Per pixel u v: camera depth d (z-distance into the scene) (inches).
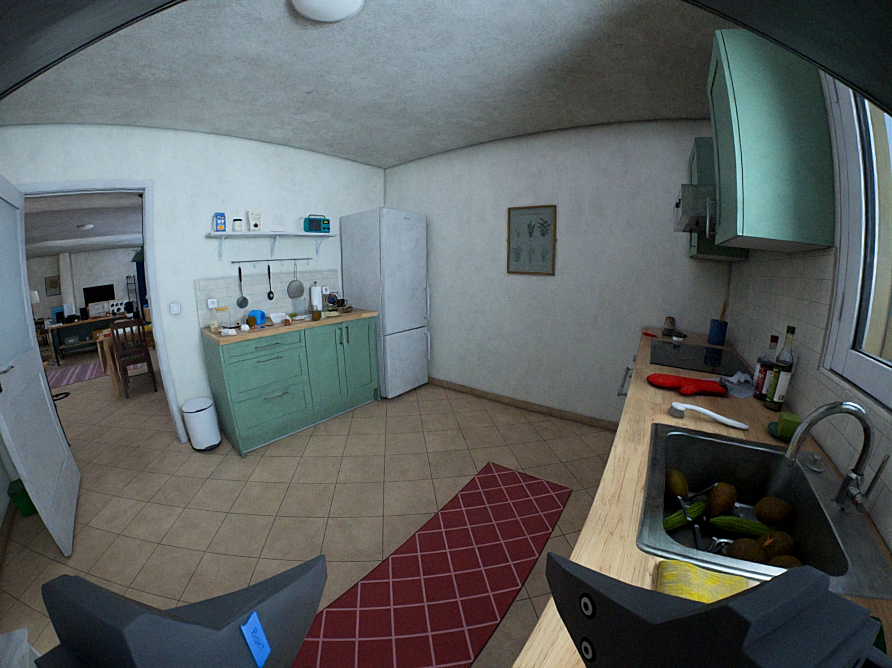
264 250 98.11
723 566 11.54
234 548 48.13
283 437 91.70
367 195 129.57
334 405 107.12
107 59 29.09
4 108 22.43
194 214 76.97
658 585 11.67
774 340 29.52
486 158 103.86
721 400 32.86
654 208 74.96
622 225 81.83
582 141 82.74
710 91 31.23
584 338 95.88
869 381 13.33
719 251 54.86
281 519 58.07
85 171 48.76
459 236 117.58
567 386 102.21
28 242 125.95
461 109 77.55
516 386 114.54
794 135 19.49
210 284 84.79
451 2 36.24
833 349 19.81
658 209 74.32
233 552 47.13
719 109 29.18
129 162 57.87
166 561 40.67
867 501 8.80
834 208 18.51
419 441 92.79
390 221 107.02
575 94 63.47
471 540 55.03
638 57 43.50
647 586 12.04
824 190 18.85
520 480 73.09
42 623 17.43
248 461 77.40
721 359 49.49
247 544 49.79
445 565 49.17
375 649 33.01
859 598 5.23
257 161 89.07
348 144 101.57
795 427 20.86
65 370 134.56
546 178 92.76
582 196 87.19
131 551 39.86
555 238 95.53
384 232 105.73
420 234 120.53
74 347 166.27
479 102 72.98
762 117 21.40
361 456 84.24
